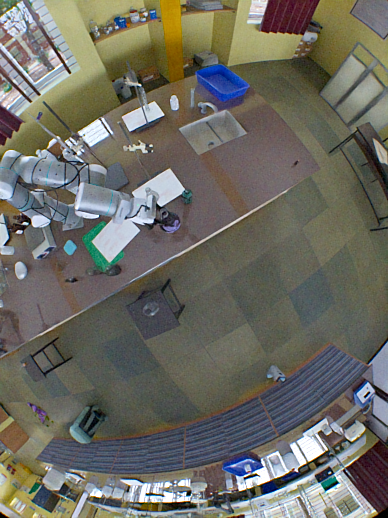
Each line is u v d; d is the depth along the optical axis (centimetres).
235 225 209.5
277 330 199.5
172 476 97.5
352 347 193.7
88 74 144.7
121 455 137.0
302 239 207.6
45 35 62.9
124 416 189.5
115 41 143.7
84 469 98.9
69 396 191.2
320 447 96.7
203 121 132.4
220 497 121.2
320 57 216.9
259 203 119.8
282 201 211.3
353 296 200.5
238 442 121.2
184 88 128.3
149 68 213.1
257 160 122.2
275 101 224.2
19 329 113.4
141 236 118.7
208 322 201.5
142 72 212.3
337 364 148.8
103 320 202.1
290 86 228.0
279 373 173.5
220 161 122.2
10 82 82.9
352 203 210.9
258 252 206.9
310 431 99.2
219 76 129.3
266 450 101.0
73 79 138.5
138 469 107.6
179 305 187.6
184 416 189.9
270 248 207.2
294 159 122.4
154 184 118.3
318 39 177.6
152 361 197.9
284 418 125.6
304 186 212.8
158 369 196.9
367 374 105.8
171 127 124.8
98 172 64.9
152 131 124.7
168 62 185.4
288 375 189.0
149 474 97.6
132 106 127.2
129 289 204.9
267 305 202.1
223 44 192.2
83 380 194.6
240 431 137.0
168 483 95.2
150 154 123.1
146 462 120.4
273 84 227.8
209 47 217.6
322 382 140.8
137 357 198.3
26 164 46.9
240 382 194.3
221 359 197.5
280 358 196.2
